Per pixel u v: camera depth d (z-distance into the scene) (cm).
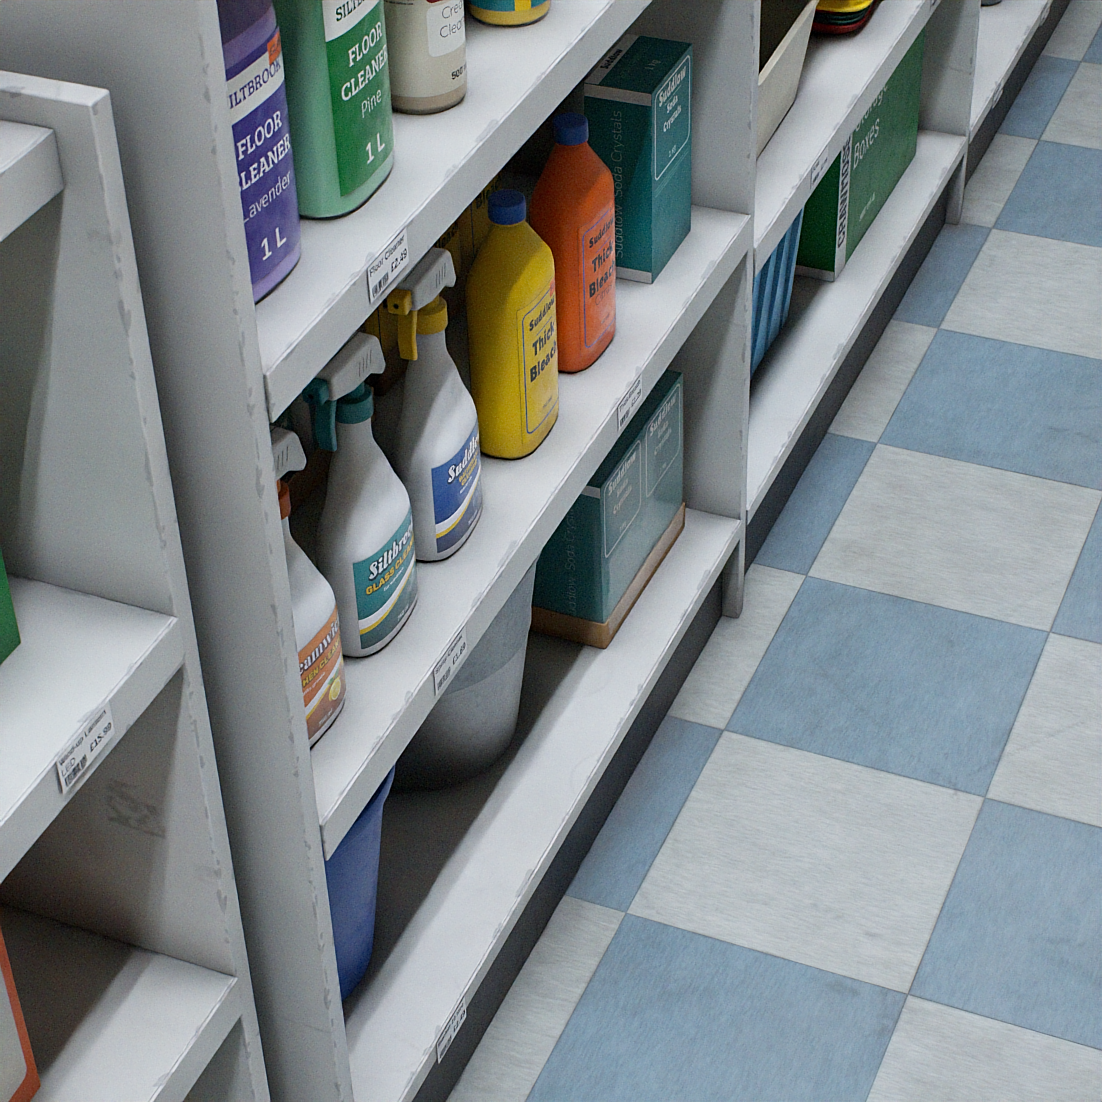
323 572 180.7
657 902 238.3
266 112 147.0
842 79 275.7
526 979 230.5
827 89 273.8
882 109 308.9
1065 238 342.6
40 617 151.2
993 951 231.7
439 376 187.4
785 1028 224.6
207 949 171.7
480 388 202.6
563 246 208.9
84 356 140.2
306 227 160.8
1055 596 276.1
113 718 145.7
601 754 234.4
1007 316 325.9
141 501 145.8
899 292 327.8
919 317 326.3
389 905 218.6
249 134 145.8
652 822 247.6
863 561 282.5
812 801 249.5
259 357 145.2
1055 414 306.3
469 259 229.2
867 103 276.5
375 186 163.7
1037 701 261.3
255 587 155.3
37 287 138.3
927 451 300.5
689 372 255.8
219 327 142.6
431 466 189.0
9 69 137.2
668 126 224.0
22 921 177.4
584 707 240.2
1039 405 308.1
